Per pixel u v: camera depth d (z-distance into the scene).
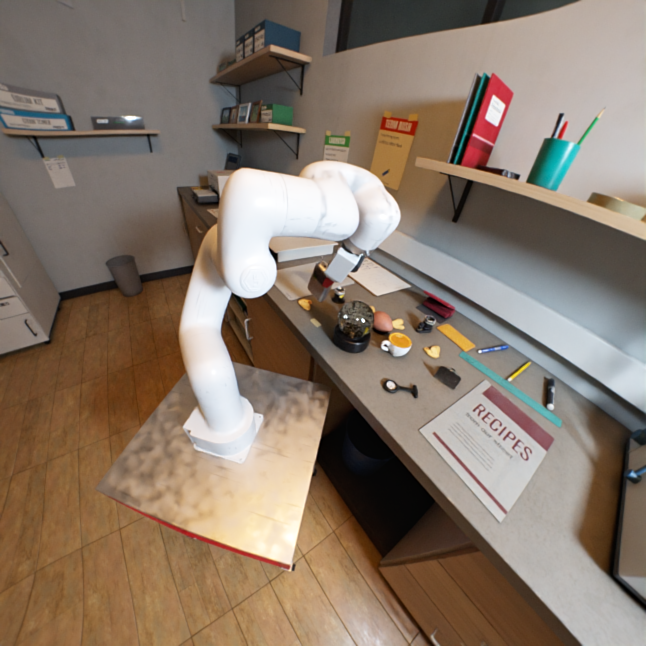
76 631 0.616
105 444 1.118
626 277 0.485
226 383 0.399
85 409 1.234
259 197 0.253
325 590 0.839
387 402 0.532
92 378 1.397
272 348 1.037
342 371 0.585
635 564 0.277
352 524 1.041
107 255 1.979
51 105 1.137
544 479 0.425
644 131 0.386
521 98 0.531
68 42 1.127
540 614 0.282
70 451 1.047
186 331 0.421
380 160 0.959
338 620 0.767
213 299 0.428
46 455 1.000
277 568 0.876
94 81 1.280
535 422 0.531
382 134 0.908
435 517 0.810
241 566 0.862
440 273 0.877
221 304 0.448
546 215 0.587
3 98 1.027
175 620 0.688
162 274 2.389
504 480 0.417
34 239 1.556
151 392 1.405
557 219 0.570
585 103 0.439
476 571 0.408
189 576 0.801
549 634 0.302
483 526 0.355
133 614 0.673
